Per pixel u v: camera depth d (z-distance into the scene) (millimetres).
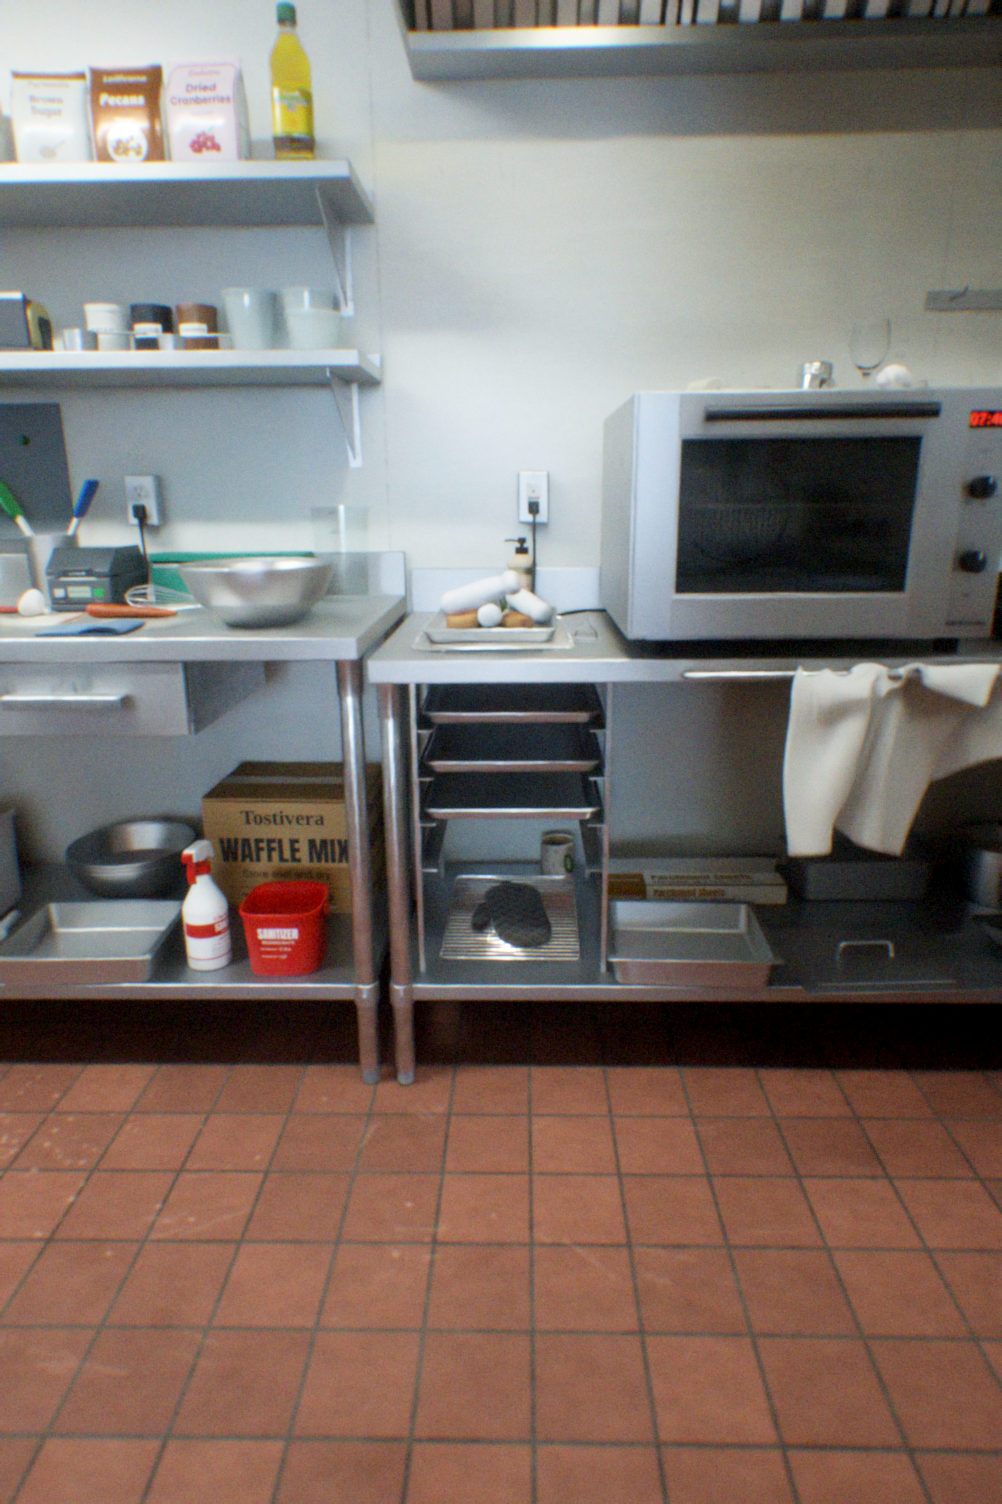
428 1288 1342
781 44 1750
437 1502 1060
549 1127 1677
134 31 1878
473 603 1626
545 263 1974
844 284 1971
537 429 2065
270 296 2005
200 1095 1777
